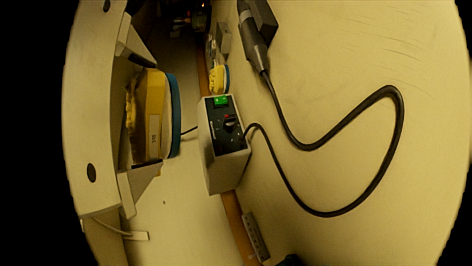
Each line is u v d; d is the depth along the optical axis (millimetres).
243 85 287
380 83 79
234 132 274
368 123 91
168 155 102
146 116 72
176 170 391
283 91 181
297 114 163
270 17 174
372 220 81
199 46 789
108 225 88
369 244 78
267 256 264
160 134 87
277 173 208
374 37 77
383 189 76
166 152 93
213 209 377
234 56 322
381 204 76
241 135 276
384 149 78
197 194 382
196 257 267
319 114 135
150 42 666
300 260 169
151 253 194
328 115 126
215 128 262
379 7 67
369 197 87
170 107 92
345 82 107
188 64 688
